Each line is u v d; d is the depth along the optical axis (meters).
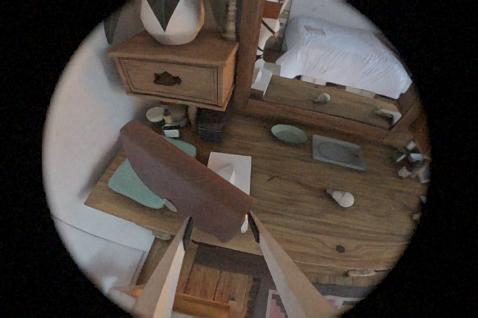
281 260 0.071
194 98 0.429
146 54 0.342
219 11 0.311
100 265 0.559
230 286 0.886
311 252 0.381
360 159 0.570
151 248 0.970
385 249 0.385
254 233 0.107
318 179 0.507
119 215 0.397
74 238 0.431
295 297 0.050
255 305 0.829
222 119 0.494
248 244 0.385
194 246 1.003
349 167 0.545
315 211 0.445
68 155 0.380
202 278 0.900
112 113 0.506
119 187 0.408
